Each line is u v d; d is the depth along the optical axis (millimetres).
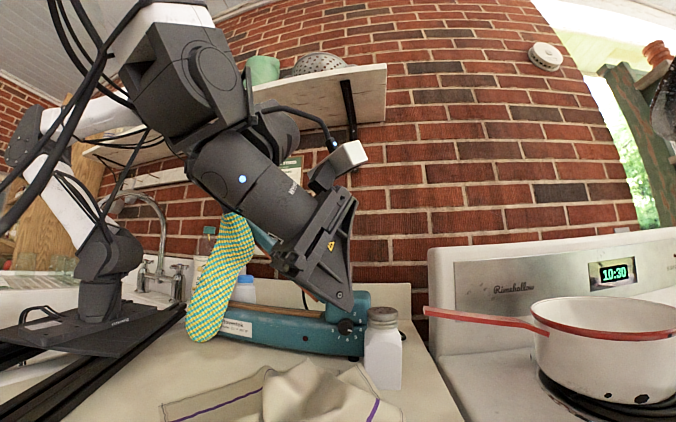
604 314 174
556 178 444
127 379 152
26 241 491
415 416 147
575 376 121
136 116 285
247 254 344
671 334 69
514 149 487
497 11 613
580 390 113
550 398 132
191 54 100
